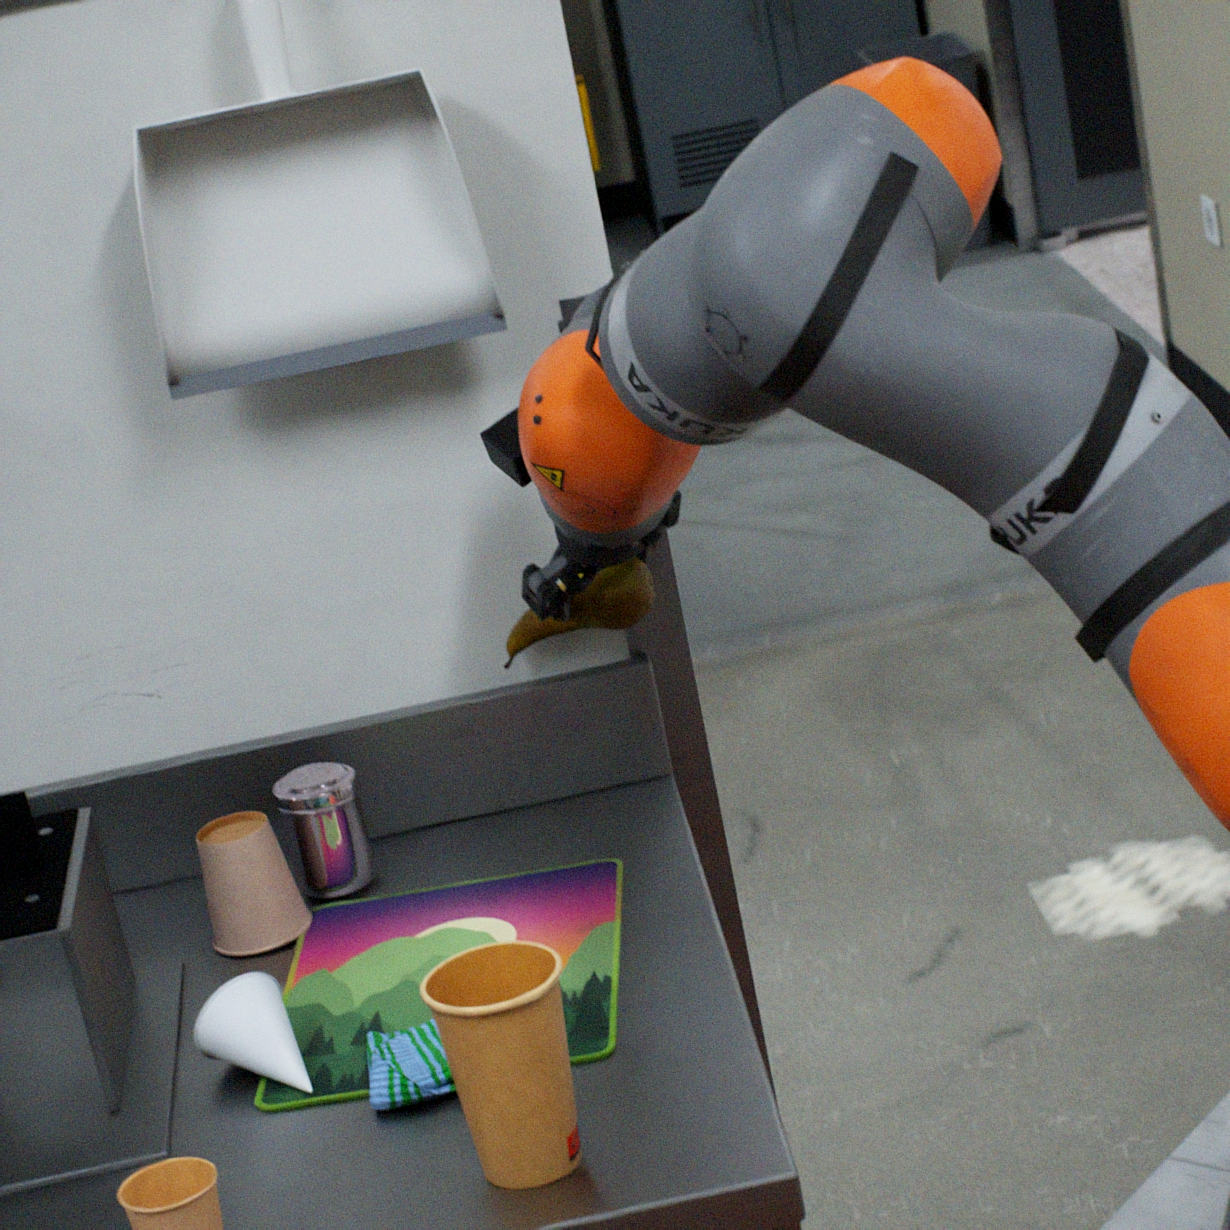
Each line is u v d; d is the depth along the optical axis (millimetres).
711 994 2088
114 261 2320
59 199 2301
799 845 4475
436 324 2287
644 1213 1843
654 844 2345
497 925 2253
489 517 2413
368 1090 2045
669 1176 1869
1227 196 5523
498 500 2409
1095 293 7046
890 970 4044
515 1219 1856
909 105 1726
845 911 4238
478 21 2288
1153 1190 2004
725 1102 1943
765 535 5851
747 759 4820
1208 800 1711
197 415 2365
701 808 2509
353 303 2283
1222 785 1685
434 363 2369
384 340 2287
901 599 5373
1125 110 7408
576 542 2243
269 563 2408
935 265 1732
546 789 2461
